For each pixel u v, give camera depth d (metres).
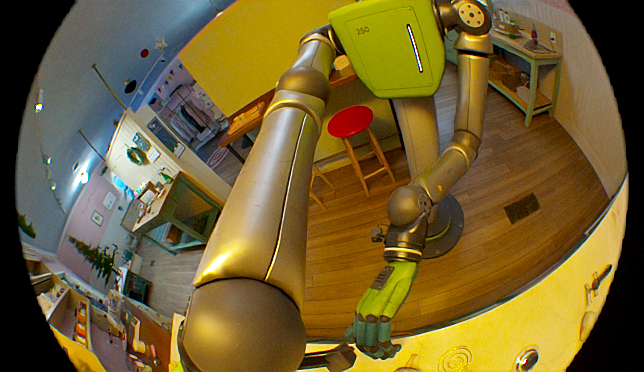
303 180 0.155
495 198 1.045
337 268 1.360
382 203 1.519
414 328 0.784
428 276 1.026
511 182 1.017
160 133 1.773
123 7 0.444
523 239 0.768
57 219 1.081
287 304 0.088
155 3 0.830
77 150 1.361
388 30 0.343
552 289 0.136
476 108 0.347
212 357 0.050
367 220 1.492
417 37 0.328
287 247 0.106
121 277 2.048
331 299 1.226
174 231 2.480
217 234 0.101
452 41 1.772
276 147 0.161
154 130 1.689
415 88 0.447
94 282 2.135
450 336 0.228
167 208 1.634
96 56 0.616
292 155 0.161
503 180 1.068
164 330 0.529
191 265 2.178
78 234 2.112
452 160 0.350
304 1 0.857
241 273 0.089
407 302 0.991
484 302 0.727
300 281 0.107
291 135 0.179
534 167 0.927
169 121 6.622
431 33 0.308
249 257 0.093
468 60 0.297
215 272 0.084
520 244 0.768
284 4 0.864
